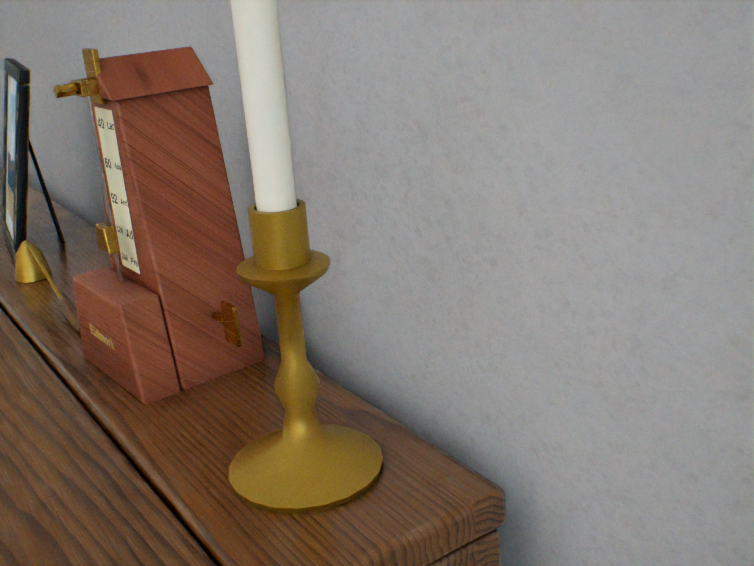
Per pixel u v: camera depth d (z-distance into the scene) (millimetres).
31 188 1242
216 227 618
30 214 1104
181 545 448
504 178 452
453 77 465
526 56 416
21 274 853
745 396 362
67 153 1151
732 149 338
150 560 438
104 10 891
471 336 511
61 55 1059
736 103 332
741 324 355
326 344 668
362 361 628
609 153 389
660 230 377
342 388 598
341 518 460
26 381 644
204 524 463
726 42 328
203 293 616
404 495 475
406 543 441
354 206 582
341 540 442
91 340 648
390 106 519
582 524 471
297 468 480
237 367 637
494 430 516
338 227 607
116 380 626
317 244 639
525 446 495
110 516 476
